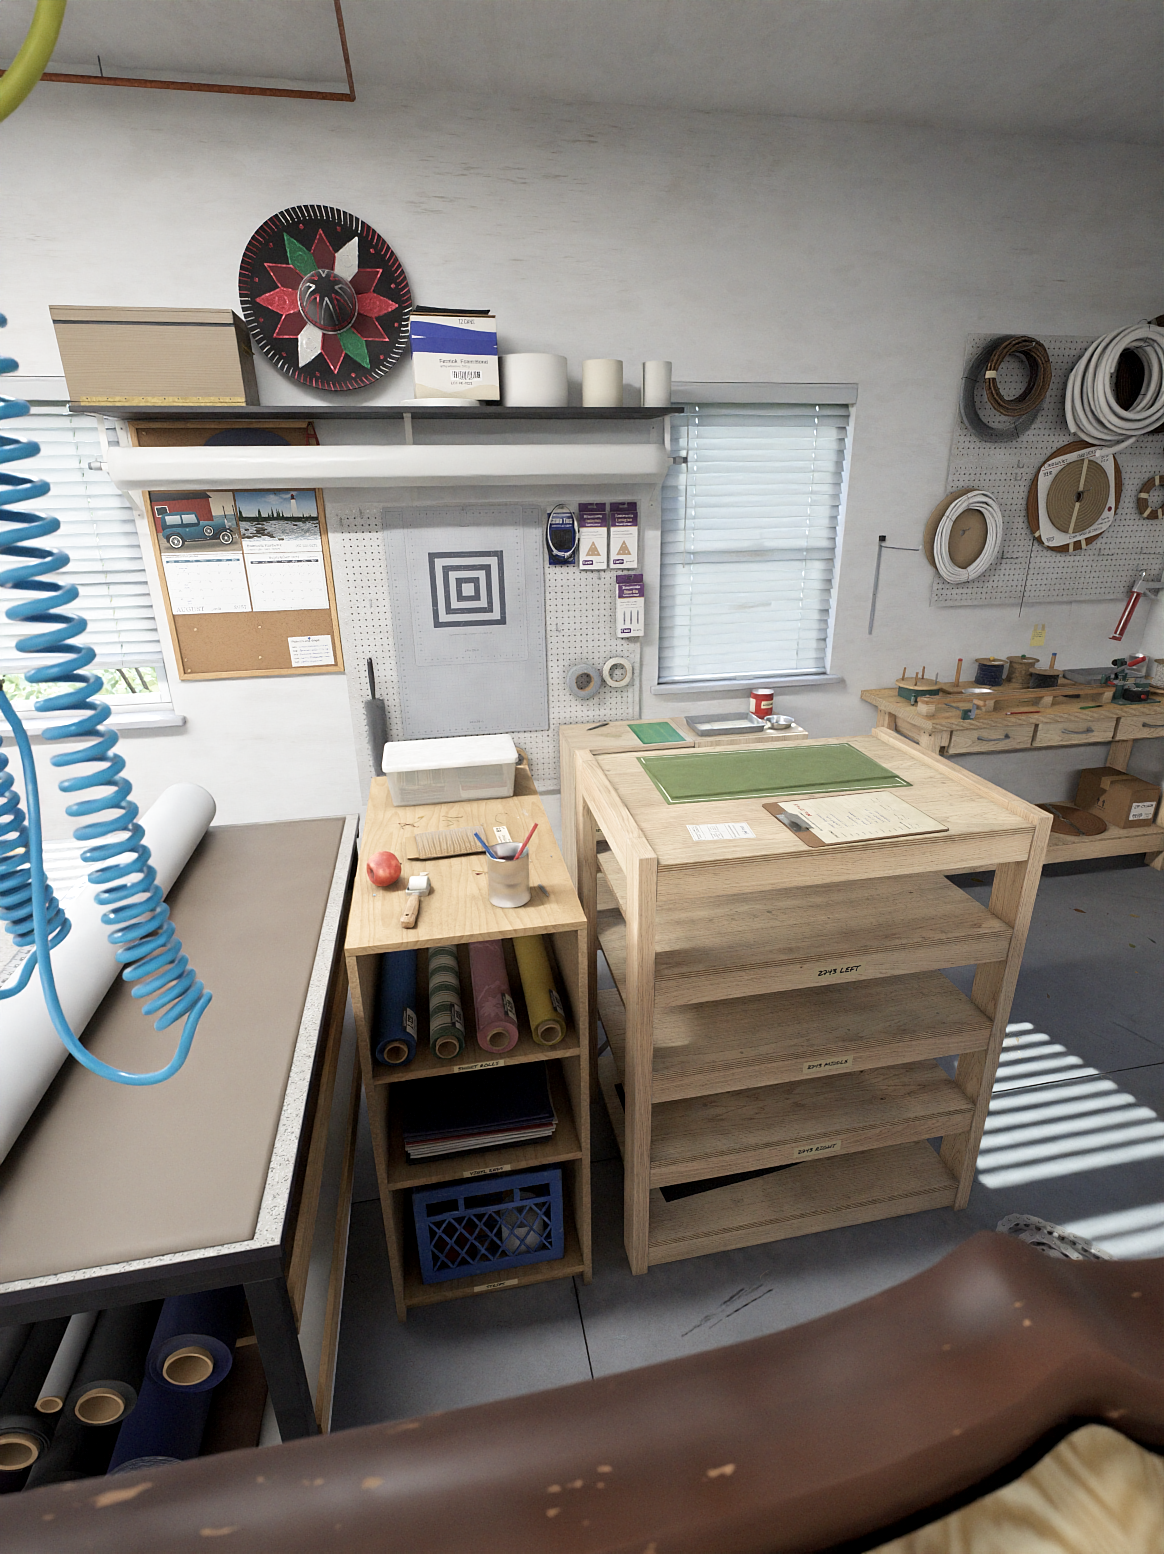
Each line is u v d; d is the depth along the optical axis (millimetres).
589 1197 1744
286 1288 1058
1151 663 3796
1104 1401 254
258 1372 1304
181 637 2966
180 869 1843
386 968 1742
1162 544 3642
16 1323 949
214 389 2483
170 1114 1182
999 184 2982
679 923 1752
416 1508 233
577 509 3073
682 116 2706
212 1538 227
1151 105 2715
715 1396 259
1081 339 3228
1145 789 3623
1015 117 2796
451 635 3136
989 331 3169
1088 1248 1882
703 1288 1832
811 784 1844
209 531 2857
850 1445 243
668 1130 1833
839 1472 238
